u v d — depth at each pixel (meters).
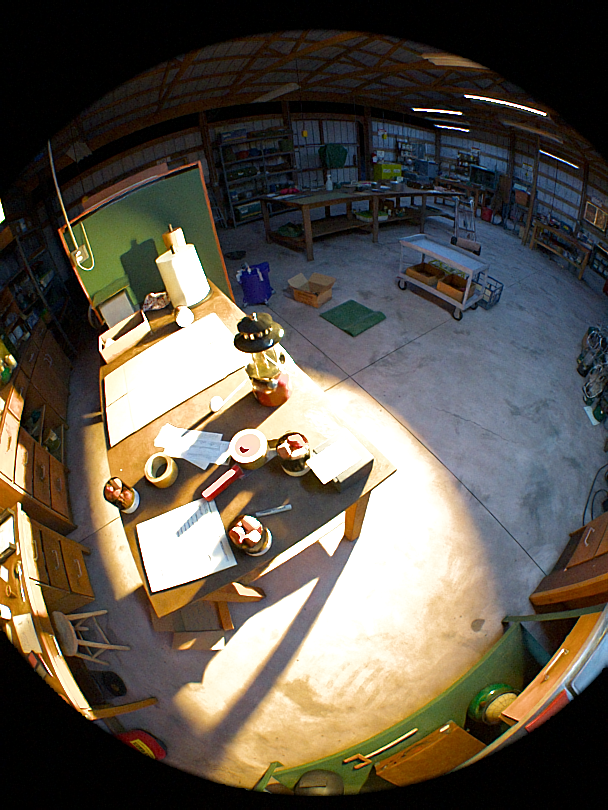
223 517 0.721
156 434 0.902
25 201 1.707
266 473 0.796
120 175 3.030
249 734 0.720
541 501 1.437
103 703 0.601
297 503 0.737
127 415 0.957
